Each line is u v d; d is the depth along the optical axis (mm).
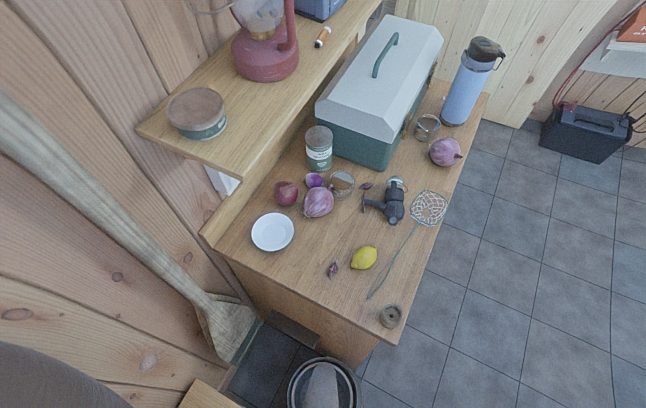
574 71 1917
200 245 837
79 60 411
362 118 825
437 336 1574
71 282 528
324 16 637
